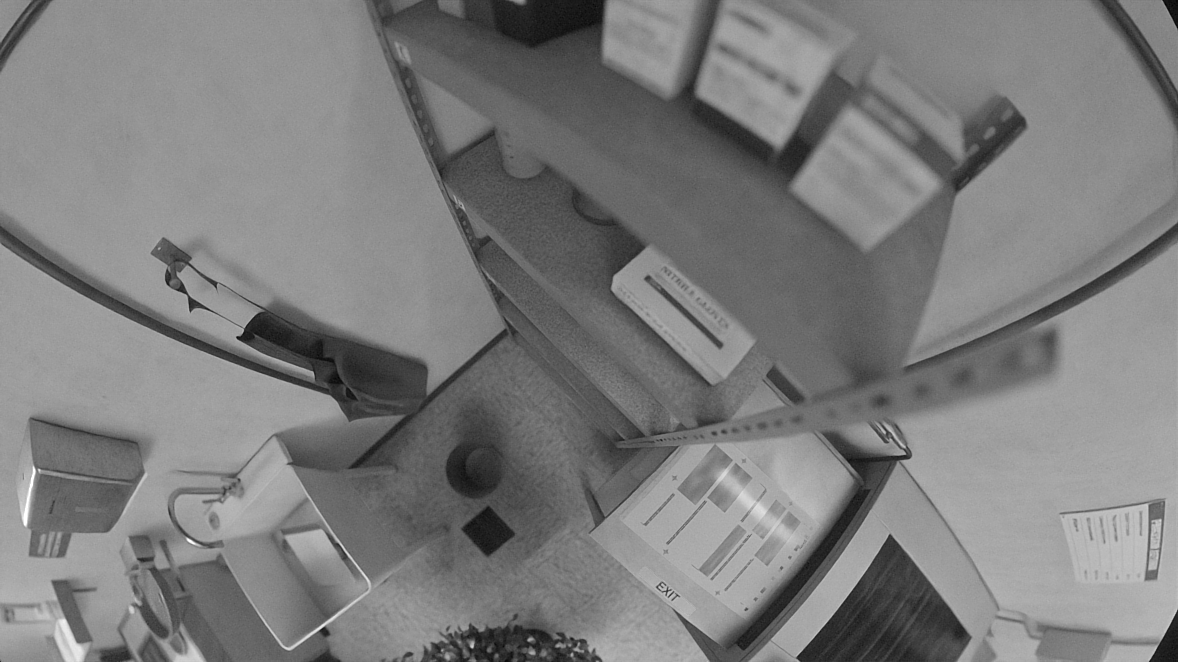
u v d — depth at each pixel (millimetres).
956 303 438
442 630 1435
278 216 561
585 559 1605
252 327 662
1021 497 405
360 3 383
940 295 462
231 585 1021
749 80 242
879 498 746
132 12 116
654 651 1416
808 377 272
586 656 925
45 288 173
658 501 859
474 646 873
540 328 1070
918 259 270
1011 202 266
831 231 274
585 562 1600
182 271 438
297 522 1126
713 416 592
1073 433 250
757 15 192
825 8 321
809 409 293
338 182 624
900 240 276
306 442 1167
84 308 265
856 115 191
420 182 800
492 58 346
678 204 277
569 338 1032
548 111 312
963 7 166
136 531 534
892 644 611
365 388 1038
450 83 386
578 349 1021
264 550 991
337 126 533
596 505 1210
